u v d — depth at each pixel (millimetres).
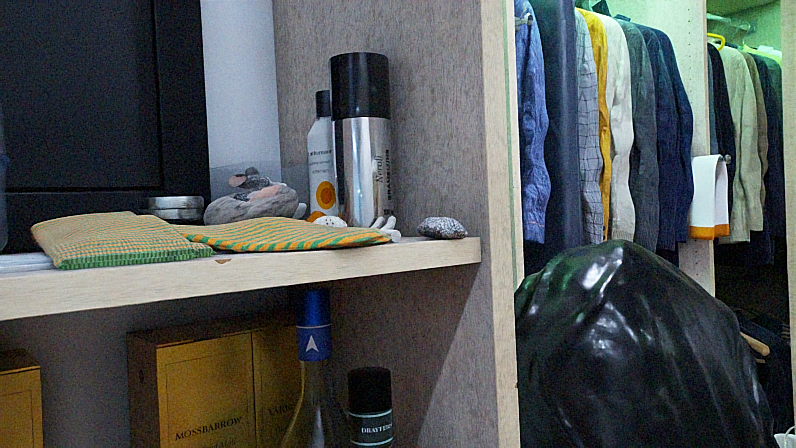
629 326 676
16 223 524
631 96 1631
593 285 715
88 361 563
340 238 374
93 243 325
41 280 281
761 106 2026
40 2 538
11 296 274
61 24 547
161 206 536
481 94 444
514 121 1261
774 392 2123
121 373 580
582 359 669
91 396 565
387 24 524
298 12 636
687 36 1770
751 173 1998
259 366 568
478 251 450
